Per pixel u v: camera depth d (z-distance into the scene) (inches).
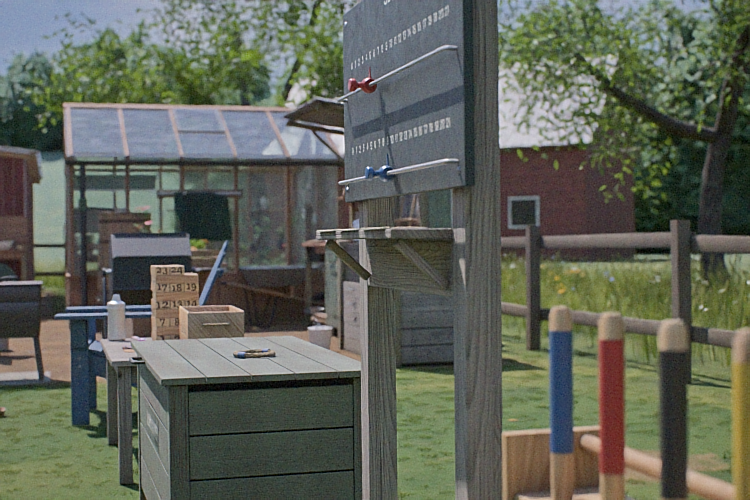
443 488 167.16
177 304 197.74
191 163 485.82
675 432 47.45
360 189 104.17
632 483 168.77
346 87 108.53
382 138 97.08
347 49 107.97
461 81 78.35
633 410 239.96
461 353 81.41
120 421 171.31
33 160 610.86
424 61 85.97
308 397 118.80
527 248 370.98
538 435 61.75
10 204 584.70
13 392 277.26
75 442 208.85
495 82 80.88
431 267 83.20
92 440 210.84
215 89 981.16
